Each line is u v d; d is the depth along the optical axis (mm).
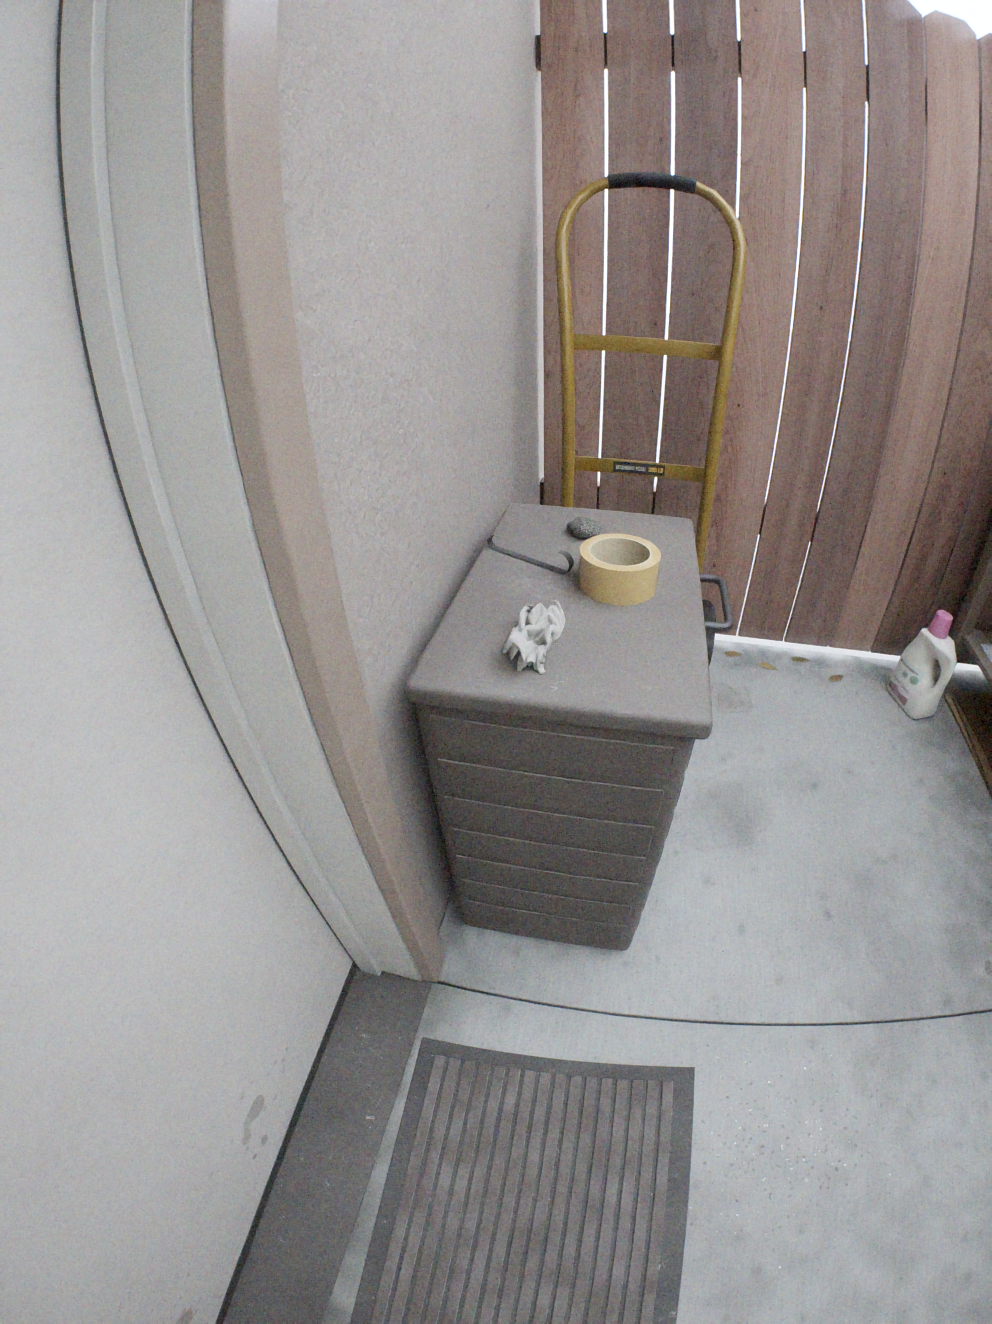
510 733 583
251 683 445
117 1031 325
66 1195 206
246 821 541
